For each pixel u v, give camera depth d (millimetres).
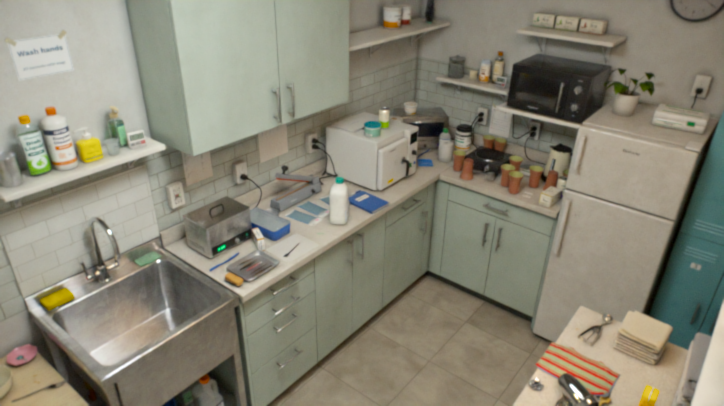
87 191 2235
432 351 3280
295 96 2587
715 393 1121
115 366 1932
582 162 2769
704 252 2739
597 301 3012
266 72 2392
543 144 3557
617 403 1825
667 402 1833
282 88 2501
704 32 2768
